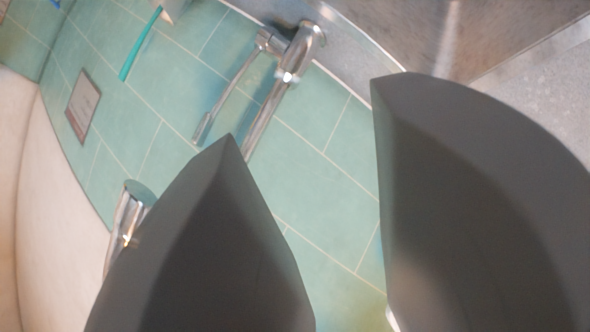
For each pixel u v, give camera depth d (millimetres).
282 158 371
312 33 300
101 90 328
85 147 316
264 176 366
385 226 64
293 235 367
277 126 373
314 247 370
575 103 69
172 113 351
